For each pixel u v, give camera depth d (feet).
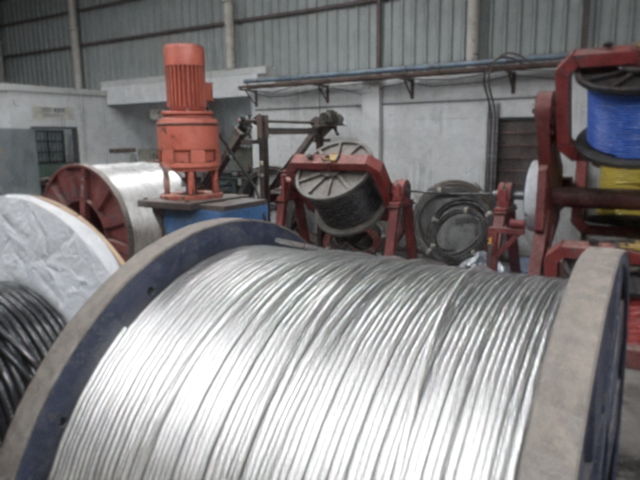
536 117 17.805
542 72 25.129
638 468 10.347
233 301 4.493
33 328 6.665
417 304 4.016
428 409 3.248
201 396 3.903
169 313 4.633
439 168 28.347
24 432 4.065
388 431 3.283
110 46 40.682
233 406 3.741
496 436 3.010
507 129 26.594
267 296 4.482
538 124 17.913
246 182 34.089
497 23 26.622
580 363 2.873
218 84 34.970
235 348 4.078
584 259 3.777
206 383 3.948
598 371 3.481
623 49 15.931
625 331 5.784
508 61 24.966
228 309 4.459
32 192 36.142
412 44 28.861
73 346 4.306
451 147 27.851
